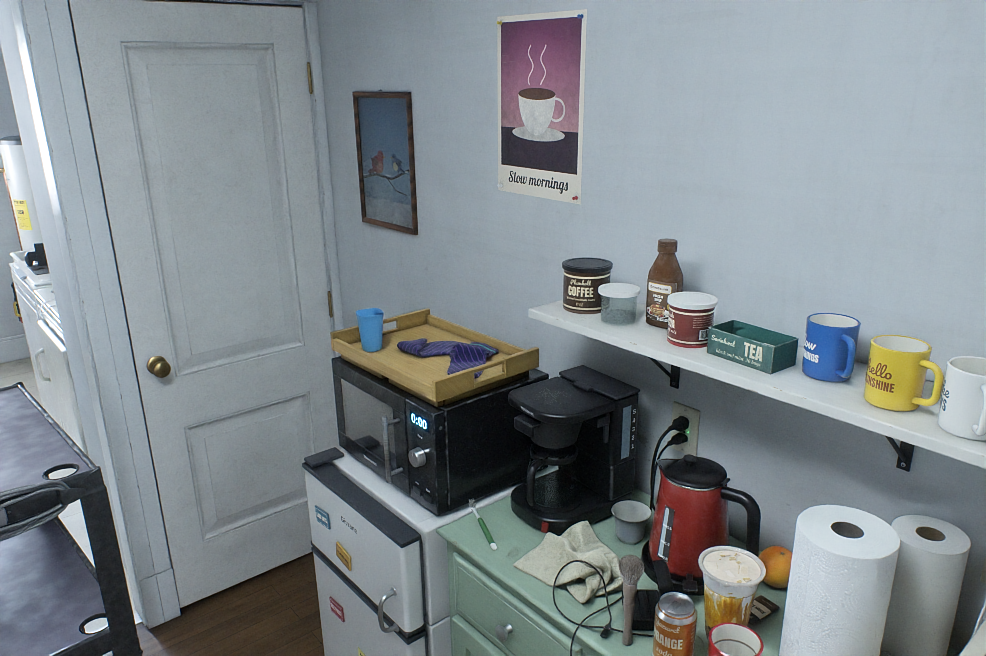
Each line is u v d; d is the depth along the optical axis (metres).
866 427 1.103
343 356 1.921
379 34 2.229
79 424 3.131
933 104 1.135
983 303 1.141
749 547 1.372
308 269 2.707
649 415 1.724
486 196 2.007
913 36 1.135
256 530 2.829
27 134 2.524
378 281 2.557
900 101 1.169
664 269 1.463
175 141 2.316
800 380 1.235
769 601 1.385
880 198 1.224
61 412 3.434
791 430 1.446
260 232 2.562
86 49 2.104
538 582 1.455
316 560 2.049
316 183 2.646
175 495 2.589
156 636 2.586
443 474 1.669
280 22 2.431
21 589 1.788
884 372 1.105
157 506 2.537
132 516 2.490
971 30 1.076
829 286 1.324
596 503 1.643
